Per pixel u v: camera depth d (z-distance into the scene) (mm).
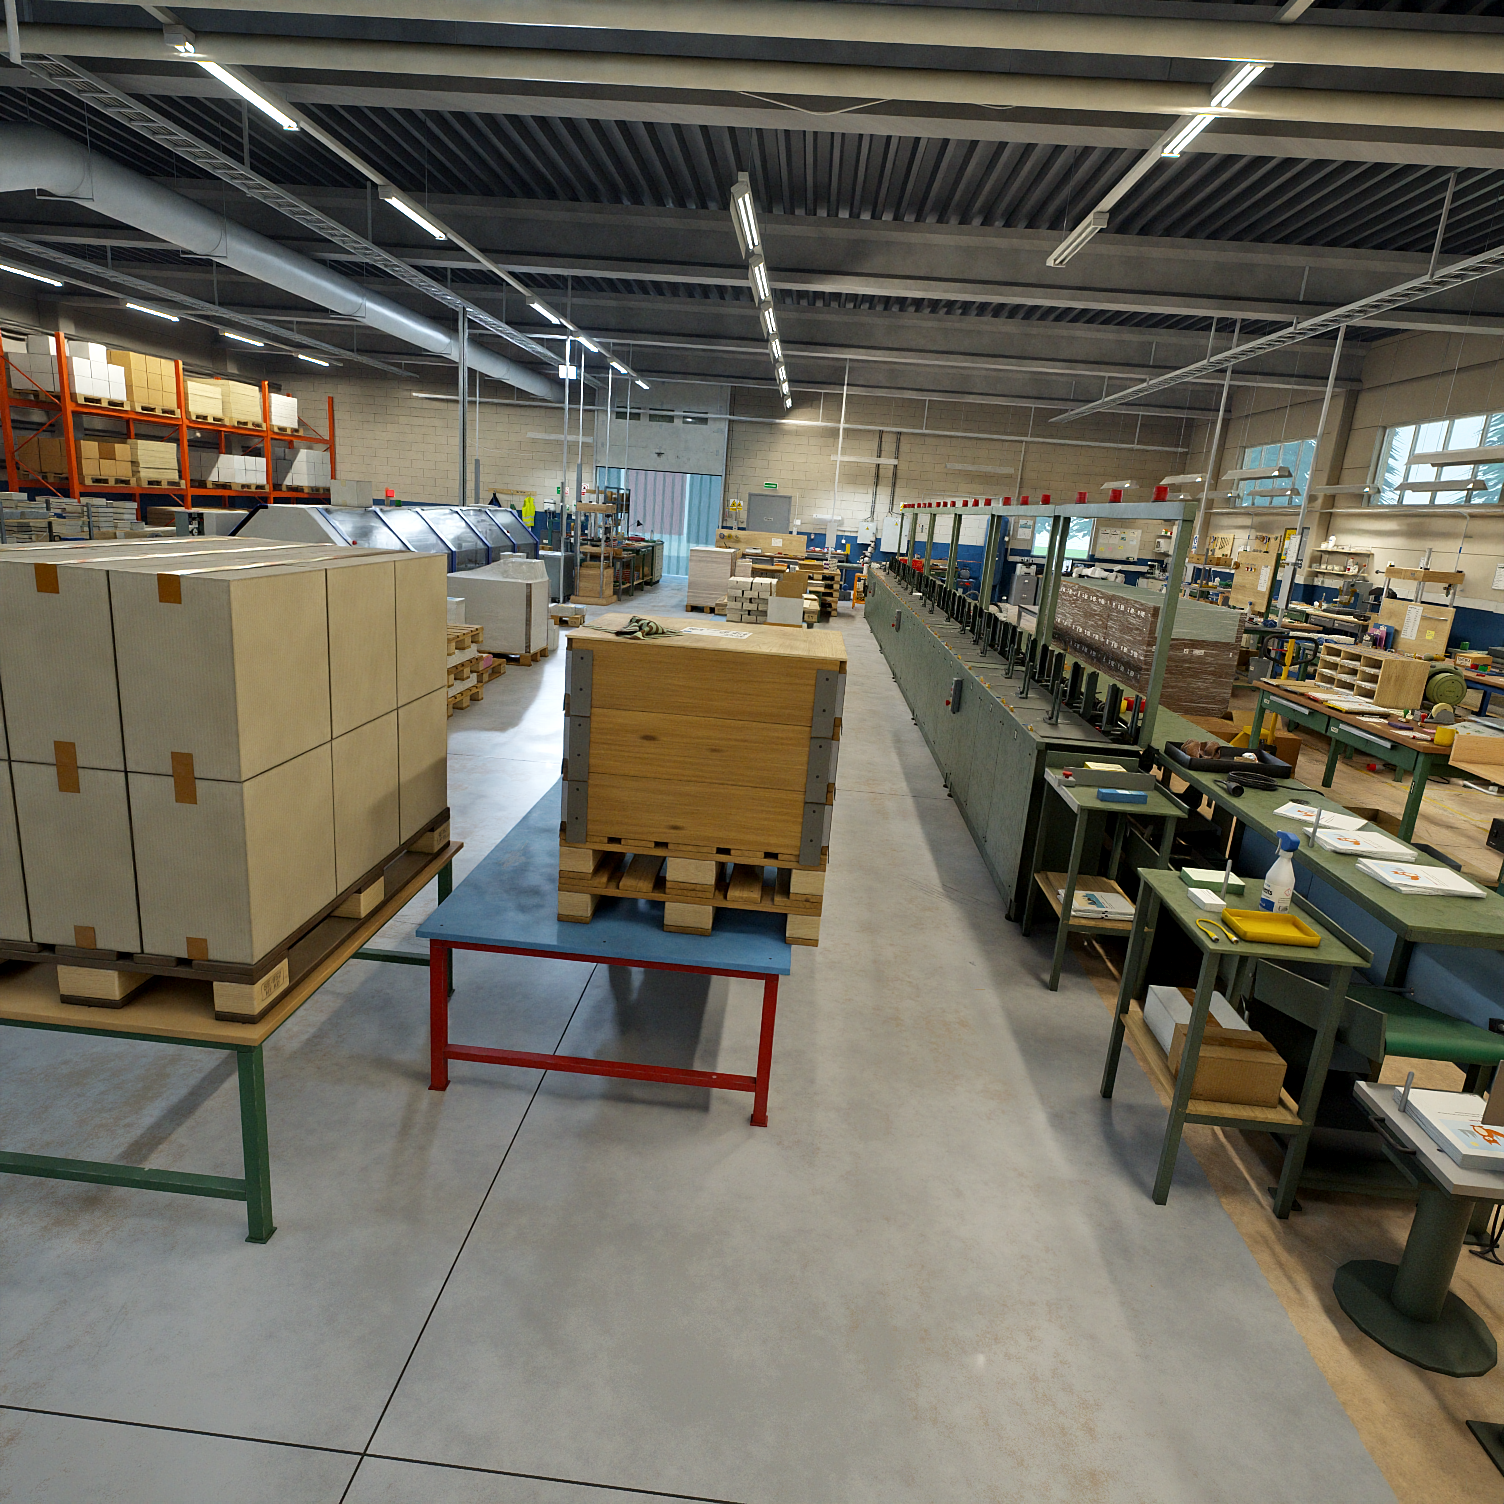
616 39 6154
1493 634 11311
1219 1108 2587
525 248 10950
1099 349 15140
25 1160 2305
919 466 22181
